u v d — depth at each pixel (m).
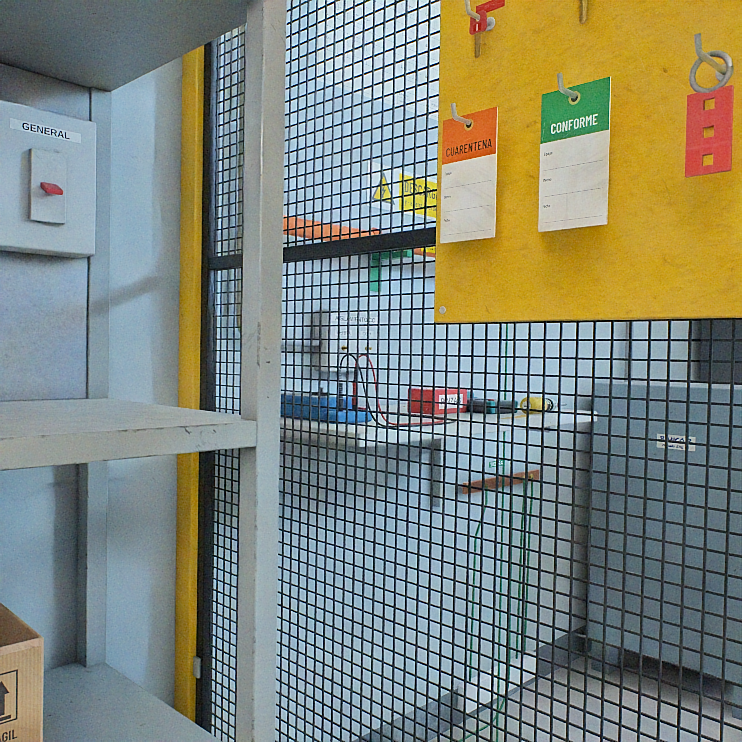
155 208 1.292
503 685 2.050
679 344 2.903
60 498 1.189
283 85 0.869
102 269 1.181
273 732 0.888
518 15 0.818
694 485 0.714
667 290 0.702
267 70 0.852
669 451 2.134
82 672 1.163
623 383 2.275
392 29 1.699
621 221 0.734
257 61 0.855
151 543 1.306
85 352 1.170
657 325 2.755
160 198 1.298
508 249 0.828
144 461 1.291
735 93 0.659
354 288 1.640
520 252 0.817
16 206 1.032
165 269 1.309
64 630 1.200
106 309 1.187
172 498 1.333
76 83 1.146
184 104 1.313
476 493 1.984
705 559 0.704
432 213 1.816
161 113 1.295
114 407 1.014
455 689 1.944
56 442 0.695
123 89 1.244
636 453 2.203
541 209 0.758
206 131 1.289
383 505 1.727
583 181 0.725
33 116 1.045
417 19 0.957
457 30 0.878
